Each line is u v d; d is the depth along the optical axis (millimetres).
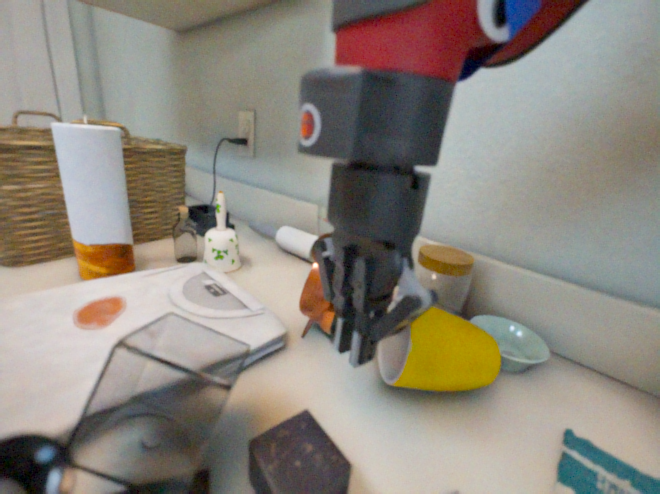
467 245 481
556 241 403
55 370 266
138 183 586
